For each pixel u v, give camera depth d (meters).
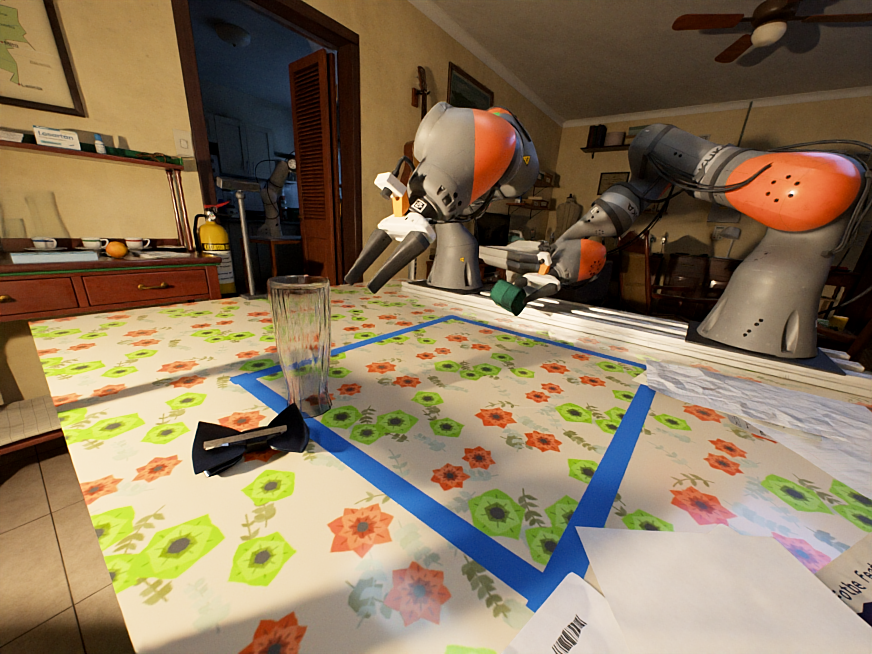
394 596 0.265
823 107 3.406
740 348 0.803
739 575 0.298
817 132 3.468
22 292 1.029
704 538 0.334
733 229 3.895
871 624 0.264
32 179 1.228
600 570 0.296
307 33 1.962
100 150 1.263
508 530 0.330
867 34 2.418
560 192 5.139
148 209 1.509
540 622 0.253
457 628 0.247
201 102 1.559
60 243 1.302
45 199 1.264
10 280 1.012
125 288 1.221
